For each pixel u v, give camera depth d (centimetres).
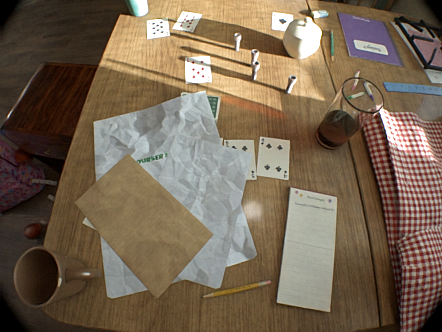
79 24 182.7
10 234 108.7
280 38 60.9
